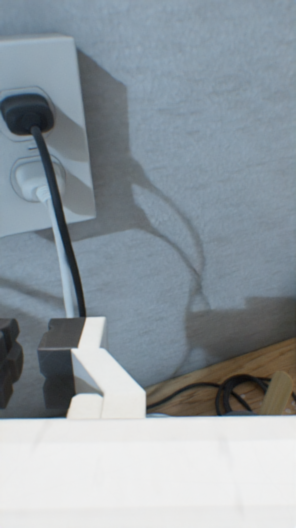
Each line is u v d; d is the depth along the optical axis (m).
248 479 0.050
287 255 0.450
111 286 0.381
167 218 0.361
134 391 0.077
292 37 0.310
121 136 0.304
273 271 0.456
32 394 0.422
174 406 0.462
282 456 0.053
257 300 0.475
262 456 0.053
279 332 0.529
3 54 0.216
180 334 0.457
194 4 0.272
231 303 0.460
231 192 0.372
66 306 0.209
